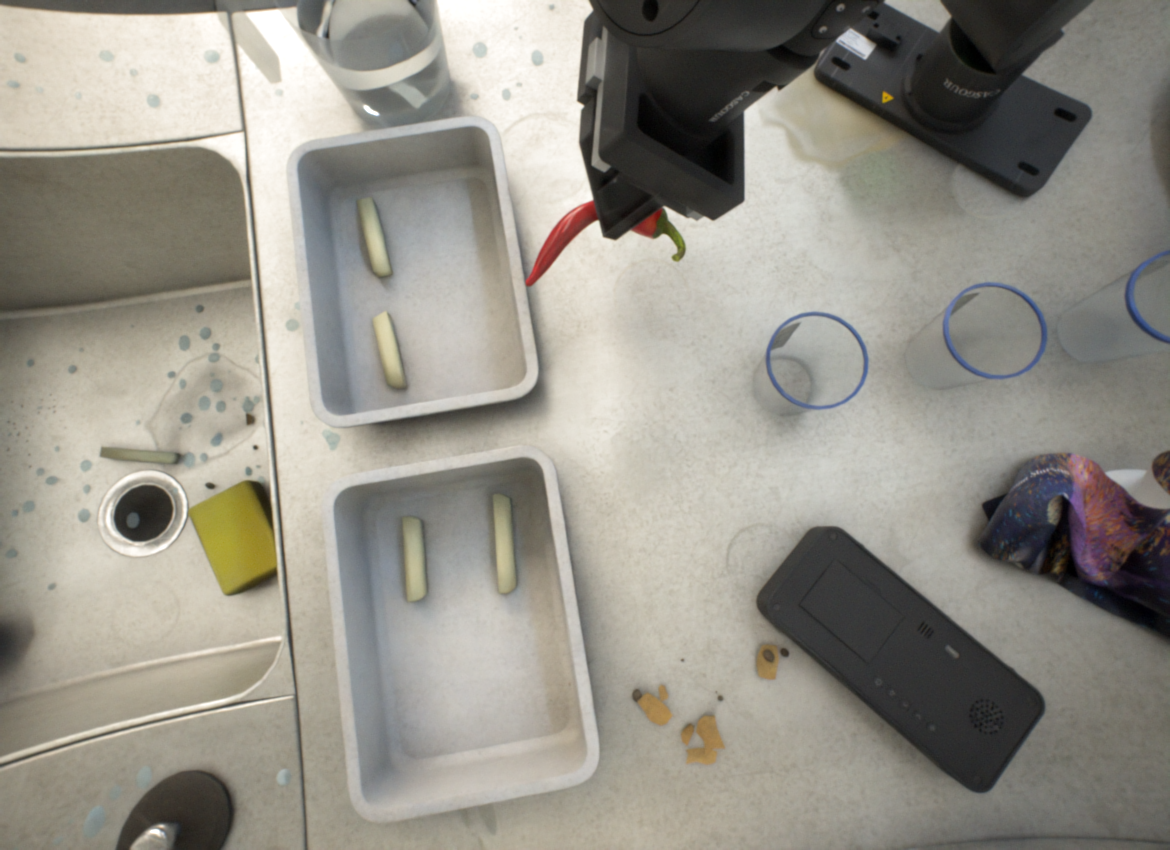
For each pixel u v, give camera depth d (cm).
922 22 52.9
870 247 49.7
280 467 46.8
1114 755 43.7
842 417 47.4
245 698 44.3
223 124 51.4
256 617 66.3
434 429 47.3
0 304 69.9
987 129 50.1
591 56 31.3
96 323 71.5
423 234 49.6
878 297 49.0
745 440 47.2
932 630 42.5
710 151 33.3
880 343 48.4
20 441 69.3
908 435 47.2
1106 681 44.4
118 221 58.9
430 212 49.9
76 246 61.7
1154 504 40.7
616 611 45.1
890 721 41.4
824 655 42.1
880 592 42.8
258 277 49.7
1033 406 47.6
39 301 70.1
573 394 47.7
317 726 43.9
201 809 42.4
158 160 52.4
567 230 39.6
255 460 69.0
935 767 43.5
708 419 47.4
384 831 42.8
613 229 40.3
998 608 45.2
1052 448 47.1
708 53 27.0
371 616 44.1
